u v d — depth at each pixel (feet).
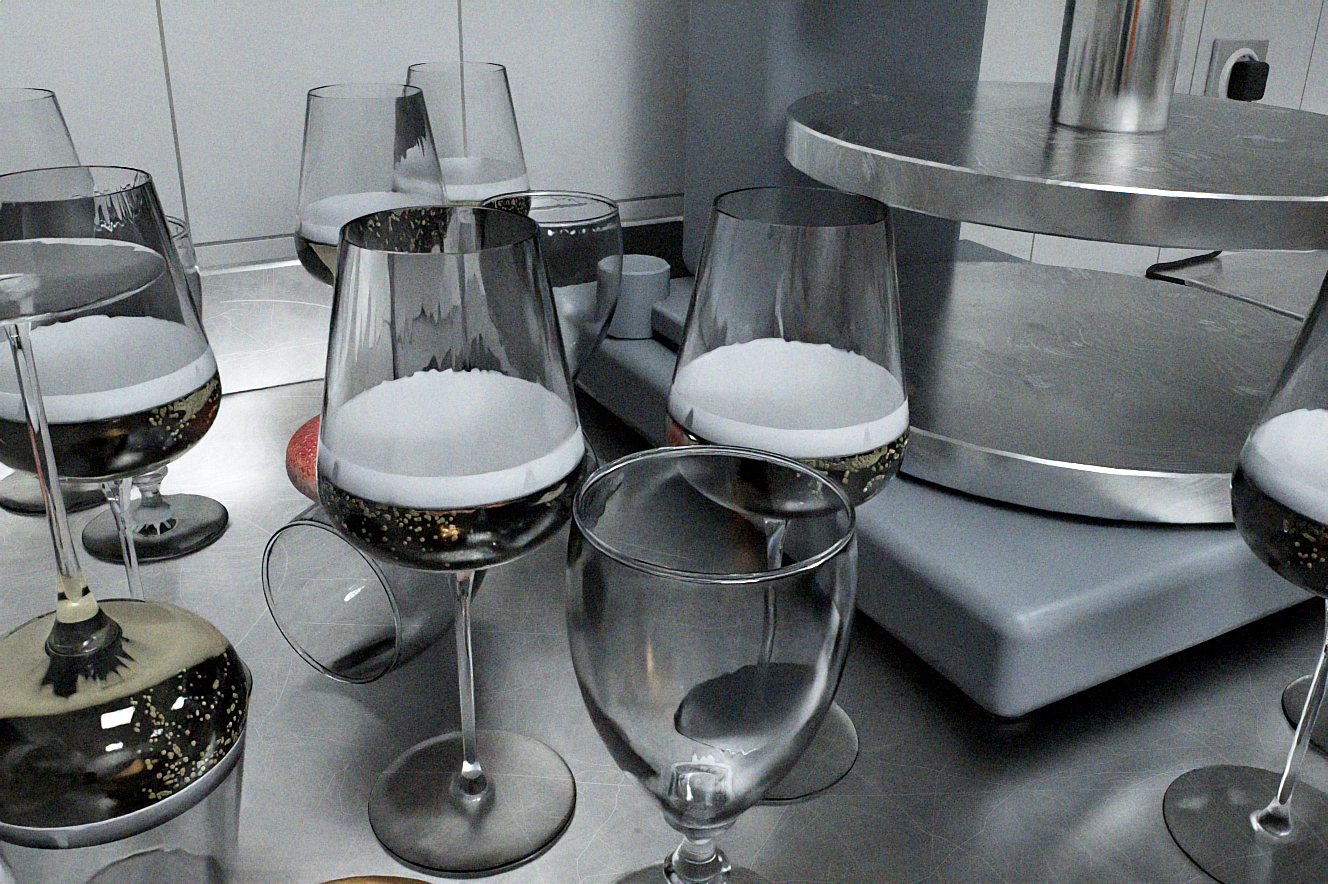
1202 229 1.515
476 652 1.757
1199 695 1.693
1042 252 3.910
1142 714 1.650
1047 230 1.572
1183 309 2.375
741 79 2.444
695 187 2.690
